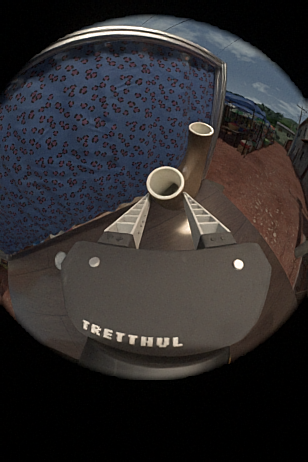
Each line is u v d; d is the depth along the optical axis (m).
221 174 2.047
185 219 0.456
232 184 1.831
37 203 0.258
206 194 0.546
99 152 0.303
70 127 0.200
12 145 0.103
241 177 1.992
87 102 0.178
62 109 0.153
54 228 0.385
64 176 0.279
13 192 0.169
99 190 0.390
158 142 0.388
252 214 1.329
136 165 0.414
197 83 0.235
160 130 0.352
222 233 0.062
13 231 0.222
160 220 0.460
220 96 0.254
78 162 0.287
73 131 0.211
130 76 0.168
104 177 0.369
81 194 0.369
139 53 0.108
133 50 0.095
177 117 0.321
